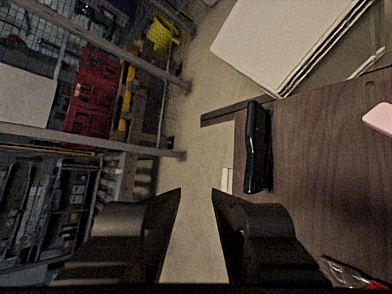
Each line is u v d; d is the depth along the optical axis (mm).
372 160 249
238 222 75
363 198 249
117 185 1548
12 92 932
